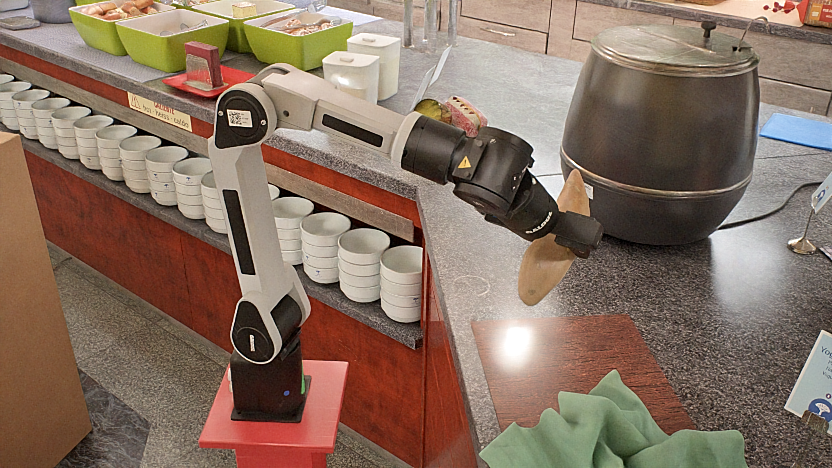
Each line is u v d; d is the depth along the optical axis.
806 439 1.010
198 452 2.194
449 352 1.455
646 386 1.092
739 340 1.195
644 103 1.267
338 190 1.871
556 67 2.410
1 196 1.795
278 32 2.271
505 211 0.747
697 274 1.361
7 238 1.834
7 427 1.940
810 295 1.308
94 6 2.462
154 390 2.419
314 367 1.077
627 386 1.091
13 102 2.820
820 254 1.429
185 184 2.288
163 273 2.617
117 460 2.162
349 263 1.919
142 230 2.598
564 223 0.849
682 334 1.206
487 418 1.035
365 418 2.169
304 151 1.851
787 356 1.162
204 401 2.379
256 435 0.960
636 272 1.363
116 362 2.535
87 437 2.238
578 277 1.346
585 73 1.372
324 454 1.117
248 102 0.768
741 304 1.281
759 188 1.671
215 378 2.474
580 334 1.196
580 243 0.845
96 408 2.344
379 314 1.948
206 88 2.161
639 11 3.369
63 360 2.093
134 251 2.693
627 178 1.317
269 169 2.009
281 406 0.983
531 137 1.904
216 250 2.343
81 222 2.882
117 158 2.530
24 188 1.857
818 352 0.903
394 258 1.931
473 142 0.744
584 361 1.138
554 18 3.685
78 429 2.202
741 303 1.284
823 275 1.365
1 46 2.750
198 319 2.580
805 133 1.941
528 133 1.927
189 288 2.540
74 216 2.901
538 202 0.799
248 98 0.767
